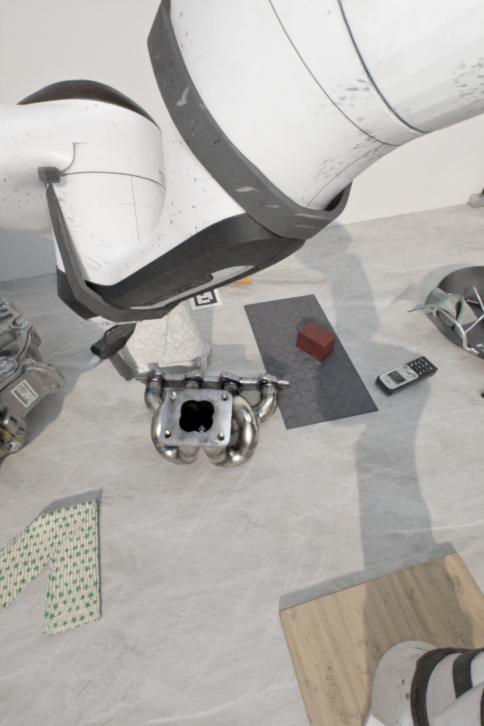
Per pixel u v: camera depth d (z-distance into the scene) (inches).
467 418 29.59
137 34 30.07
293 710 18.79
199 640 20.68
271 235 6.36
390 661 18.87
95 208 10.62
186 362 30.38
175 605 21.77
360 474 26.73
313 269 42.95
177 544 23.92
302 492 25.96
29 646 20.69
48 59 29.78
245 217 6.10
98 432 29.42
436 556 23.19
